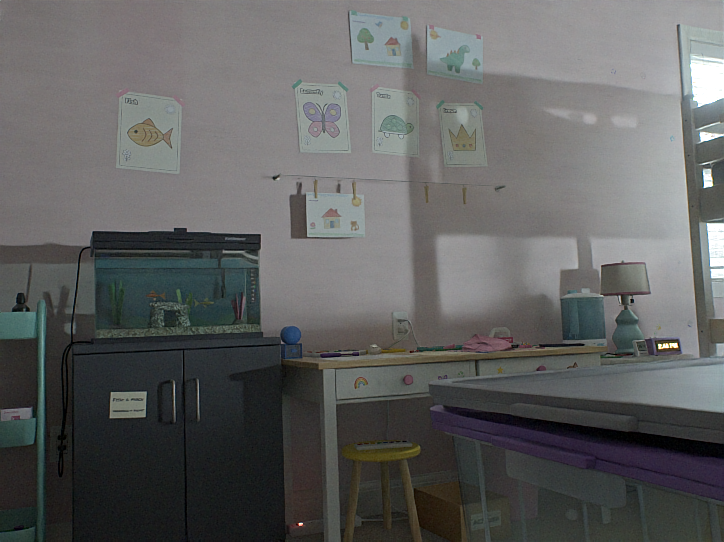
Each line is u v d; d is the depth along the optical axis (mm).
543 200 3120
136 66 2470
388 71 2867
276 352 2220
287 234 2635
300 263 2645
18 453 2220
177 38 2536
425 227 2872
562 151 3187
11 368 2233
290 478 2486
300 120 2694
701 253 2852
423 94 2924
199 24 2573
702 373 733
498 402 556
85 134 2383
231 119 2589
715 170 2857
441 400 621
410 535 2381
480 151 3009
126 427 2025
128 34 2469
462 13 3037
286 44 2701
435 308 2857
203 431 2110
